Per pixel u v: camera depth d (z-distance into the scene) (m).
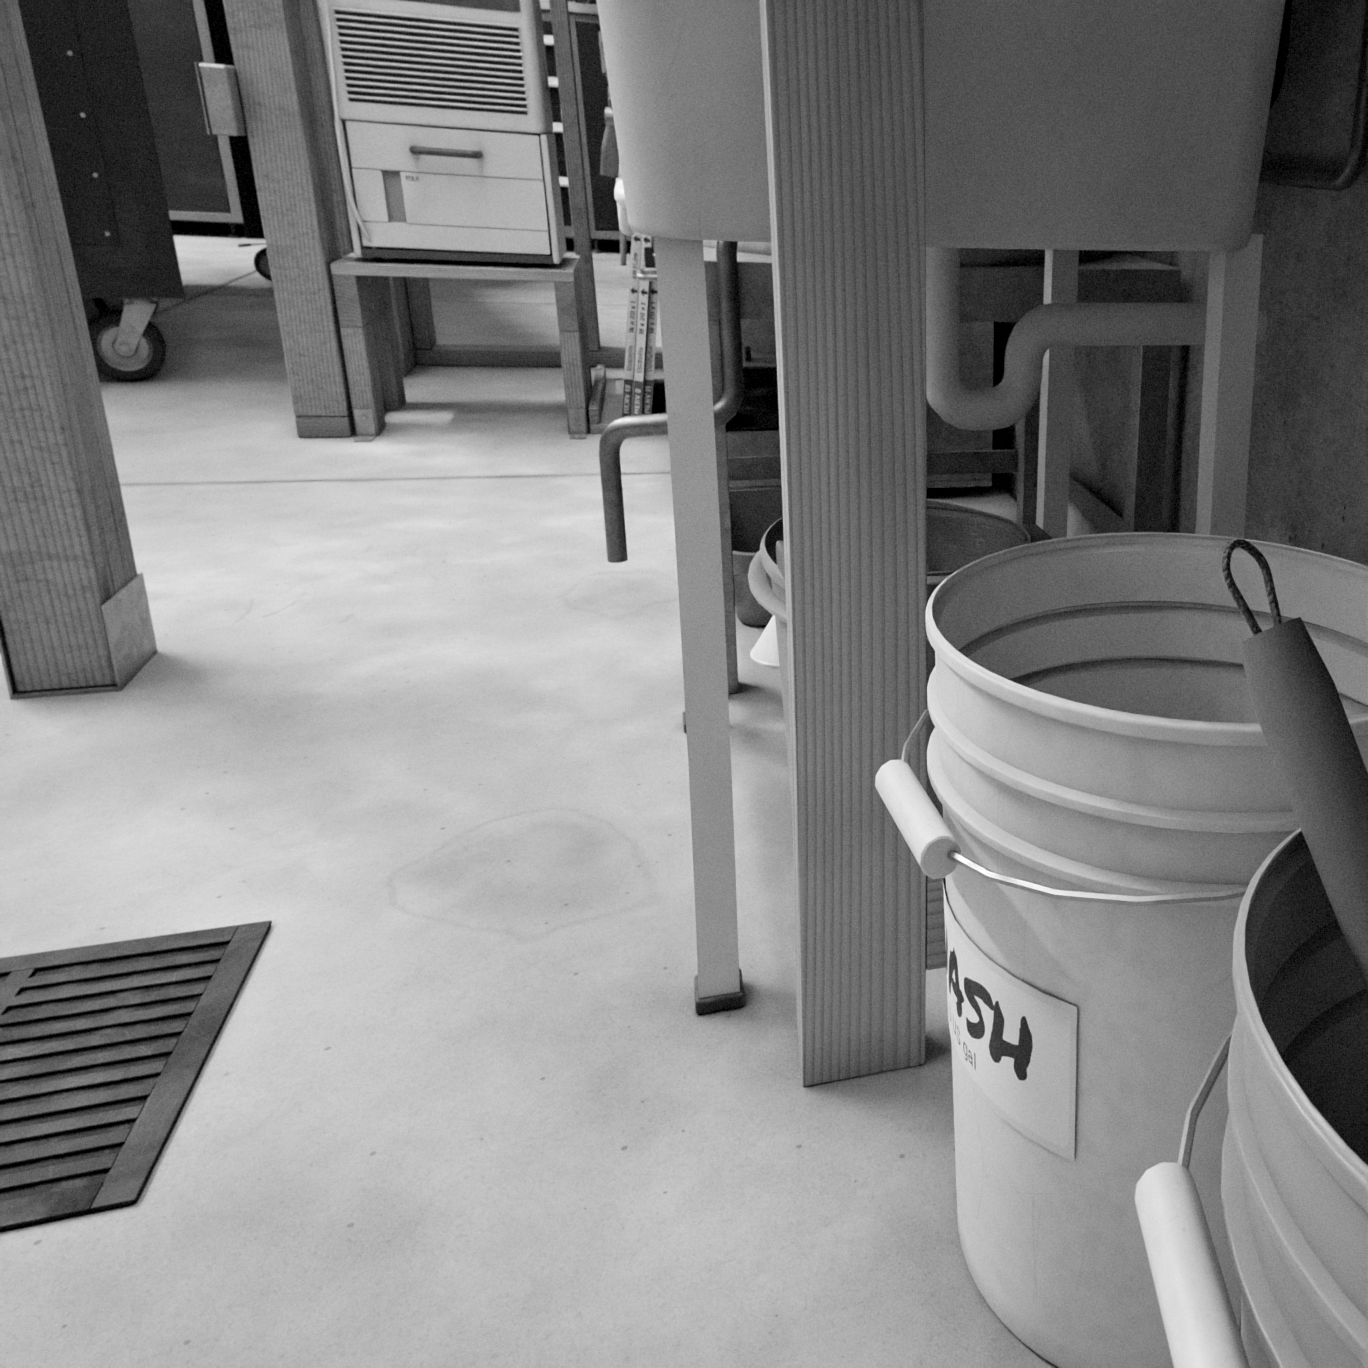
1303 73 1.299
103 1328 0.757
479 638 1.695
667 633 1.735
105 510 1.512
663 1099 0.921
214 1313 0.765
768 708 1.525
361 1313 0.764
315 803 1.291
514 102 2.593
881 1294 0.777
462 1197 0.840
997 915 0.675
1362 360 1.215
